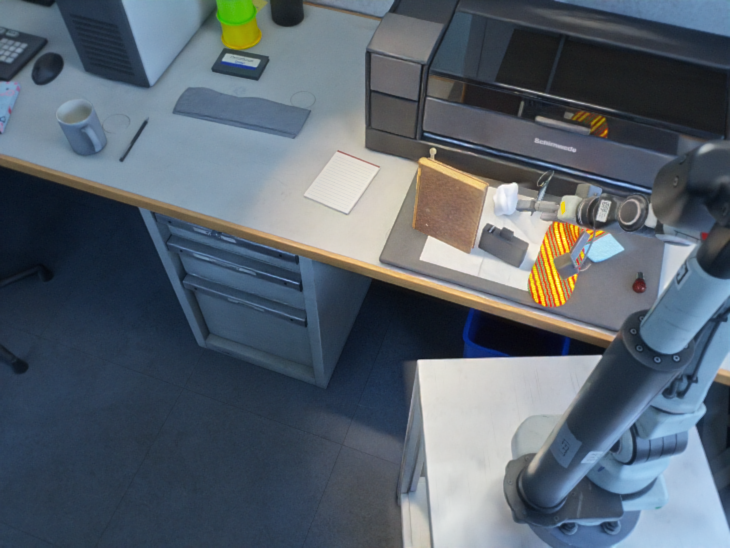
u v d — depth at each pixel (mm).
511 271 1254
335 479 1788
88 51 1523
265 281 1597
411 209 1340
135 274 2163
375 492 1769
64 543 1696
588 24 1290
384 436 1856
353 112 1526
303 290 1506
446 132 1331
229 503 1752
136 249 2220
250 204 1371
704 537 953
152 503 1752
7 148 1460
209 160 1441
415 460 1448
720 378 1167
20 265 2183
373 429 1867
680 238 680
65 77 1593
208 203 1372
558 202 1351
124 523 1724
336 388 1937
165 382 1948
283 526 1720
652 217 764
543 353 1888
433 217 1249
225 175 1416
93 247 2224
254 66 1596
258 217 1351
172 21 1565
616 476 759
